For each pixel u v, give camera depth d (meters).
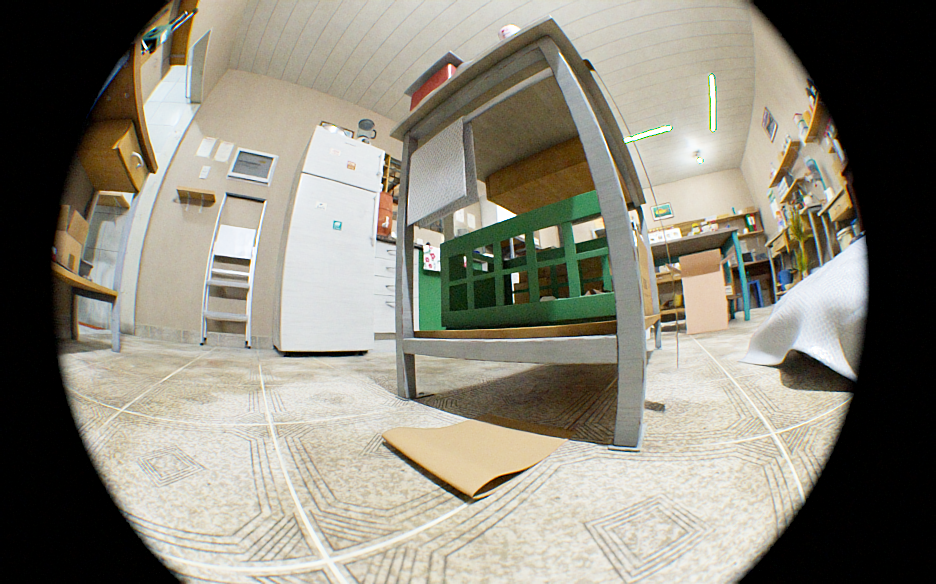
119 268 0.317
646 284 0.709
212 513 0.072
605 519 0.123
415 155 0.643
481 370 0.991
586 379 0.658
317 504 0.152
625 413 0.244
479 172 0.962
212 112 1.169
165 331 0.939
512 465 0.241
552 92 0.537
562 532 0.122
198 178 1.185
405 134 0.712
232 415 0.298
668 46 1.105
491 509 0.170
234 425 0.264
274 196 1.719
